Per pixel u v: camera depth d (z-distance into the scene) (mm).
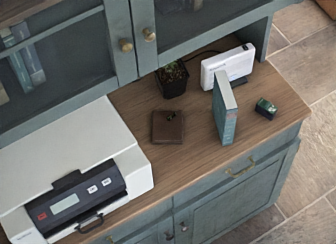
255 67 1681
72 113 1407
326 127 2481
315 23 2825
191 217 1734
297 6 2893
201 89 1641
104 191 1326
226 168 1578
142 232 1569
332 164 2378
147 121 1585
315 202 2287
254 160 1664
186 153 1527
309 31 2795
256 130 1561
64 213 1297
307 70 2658
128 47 1010
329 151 2414
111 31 986
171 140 1530
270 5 1217
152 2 985
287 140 1697
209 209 1759
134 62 1103
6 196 1284
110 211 1426
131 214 1433
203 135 1556
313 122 2497
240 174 1585
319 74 2644
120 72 1103
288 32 2791
